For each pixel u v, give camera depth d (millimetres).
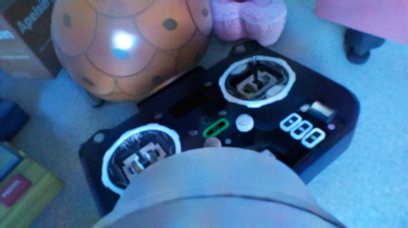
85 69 174
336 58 274
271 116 187
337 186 197
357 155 209
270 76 222
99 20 157
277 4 266
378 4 186
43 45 309
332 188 197
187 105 215
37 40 301
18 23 277
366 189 193
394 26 188
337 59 273
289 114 187
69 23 164
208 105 209
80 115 286
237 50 245
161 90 244
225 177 79
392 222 177
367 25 201
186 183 78
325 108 178
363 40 234
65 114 290
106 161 193
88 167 196
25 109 306
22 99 318
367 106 234
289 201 51
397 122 220
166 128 201
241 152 97
